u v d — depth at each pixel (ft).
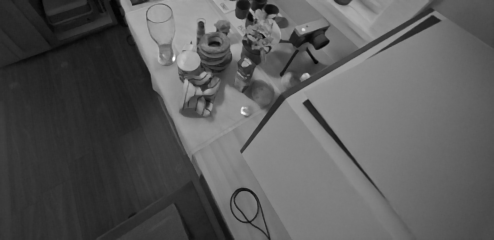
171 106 2.460
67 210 4.260
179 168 4.707
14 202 4.309
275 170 1.611
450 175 0.949
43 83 5.711
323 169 1.080
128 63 6.104
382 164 0.966
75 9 5.832
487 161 0.984
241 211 1.941
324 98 1.131
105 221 4.182
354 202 0.969
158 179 4.585
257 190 2.044
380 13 2.109
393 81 1.195
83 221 4.174
